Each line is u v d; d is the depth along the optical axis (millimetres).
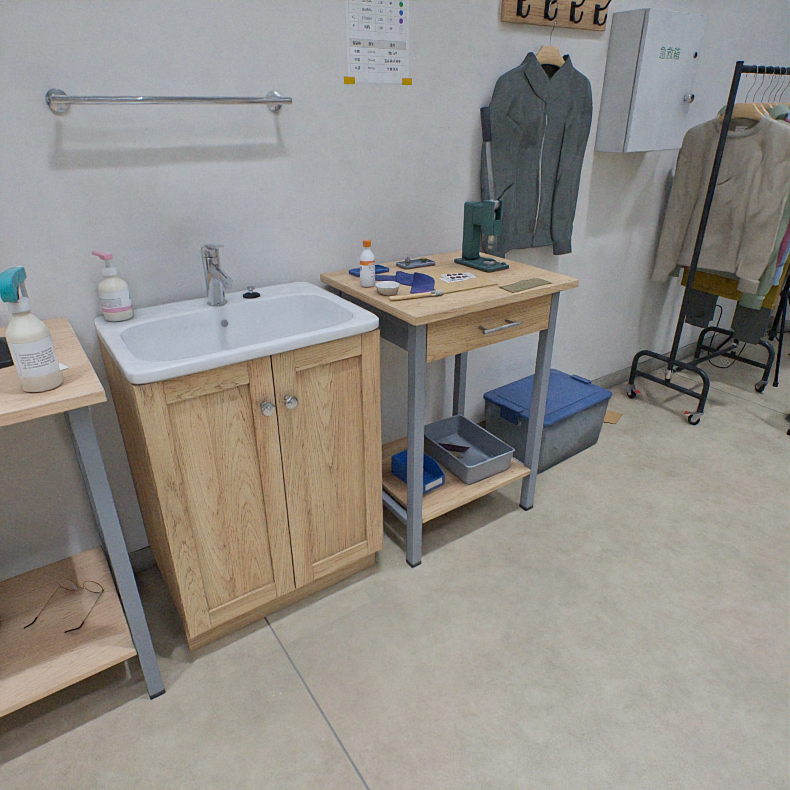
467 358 2297
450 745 1306
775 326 3080
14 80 1210
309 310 1622
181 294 1568
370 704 1396
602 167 2336
